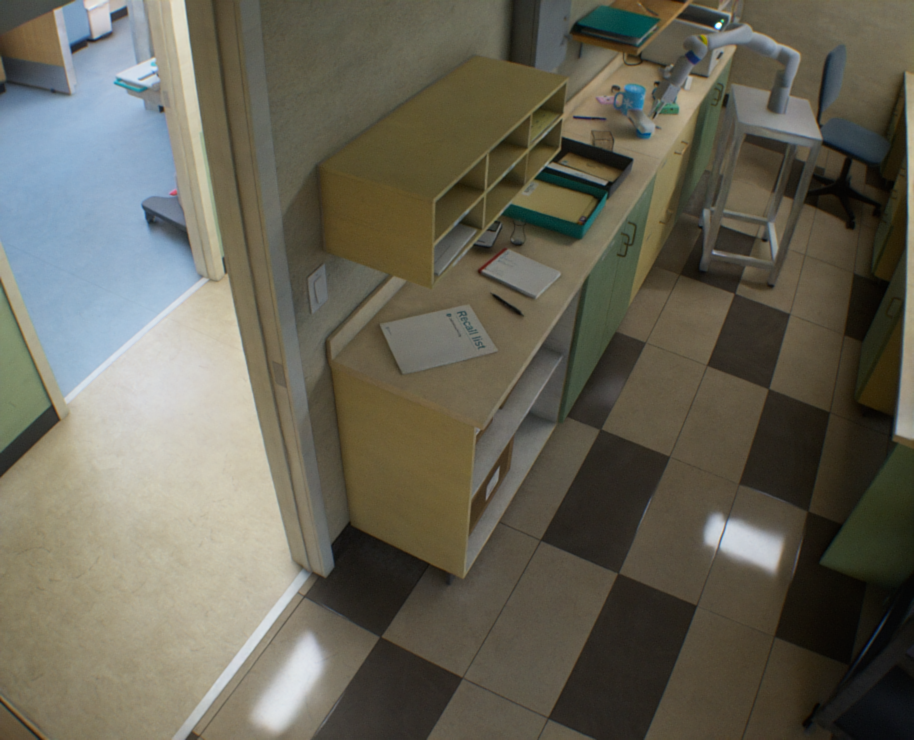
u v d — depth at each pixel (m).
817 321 3.743
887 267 3.870
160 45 2.949
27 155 4.772
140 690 2.279
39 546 2.637
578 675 2.405
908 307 2.668
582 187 2.731
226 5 1.296
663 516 2.871
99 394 3.209
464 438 2.070
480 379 2.087
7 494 2.794
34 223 4.162
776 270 3.850
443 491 2.278
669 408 3.274
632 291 3.528
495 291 2.357
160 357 3.388
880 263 3.879
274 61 1.460
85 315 3.580
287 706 2.288
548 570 2.693
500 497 2.786
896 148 4.624
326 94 1.665
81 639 2.387
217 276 3.765
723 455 3.094
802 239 4.280
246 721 2.240
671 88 2.999
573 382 2.966
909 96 4.283
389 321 2.242
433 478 2.260
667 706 2.323
